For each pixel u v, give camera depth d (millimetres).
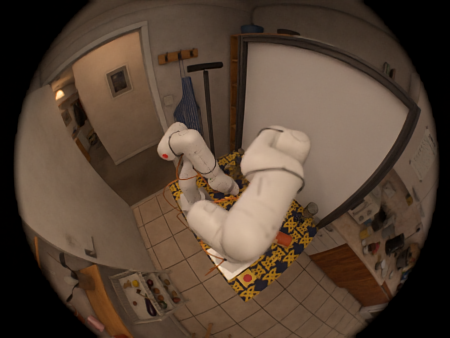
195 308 839
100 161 2348
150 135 2442
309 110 467
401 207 357
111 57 1021
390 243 329
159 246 1333
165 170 2158
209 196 805
